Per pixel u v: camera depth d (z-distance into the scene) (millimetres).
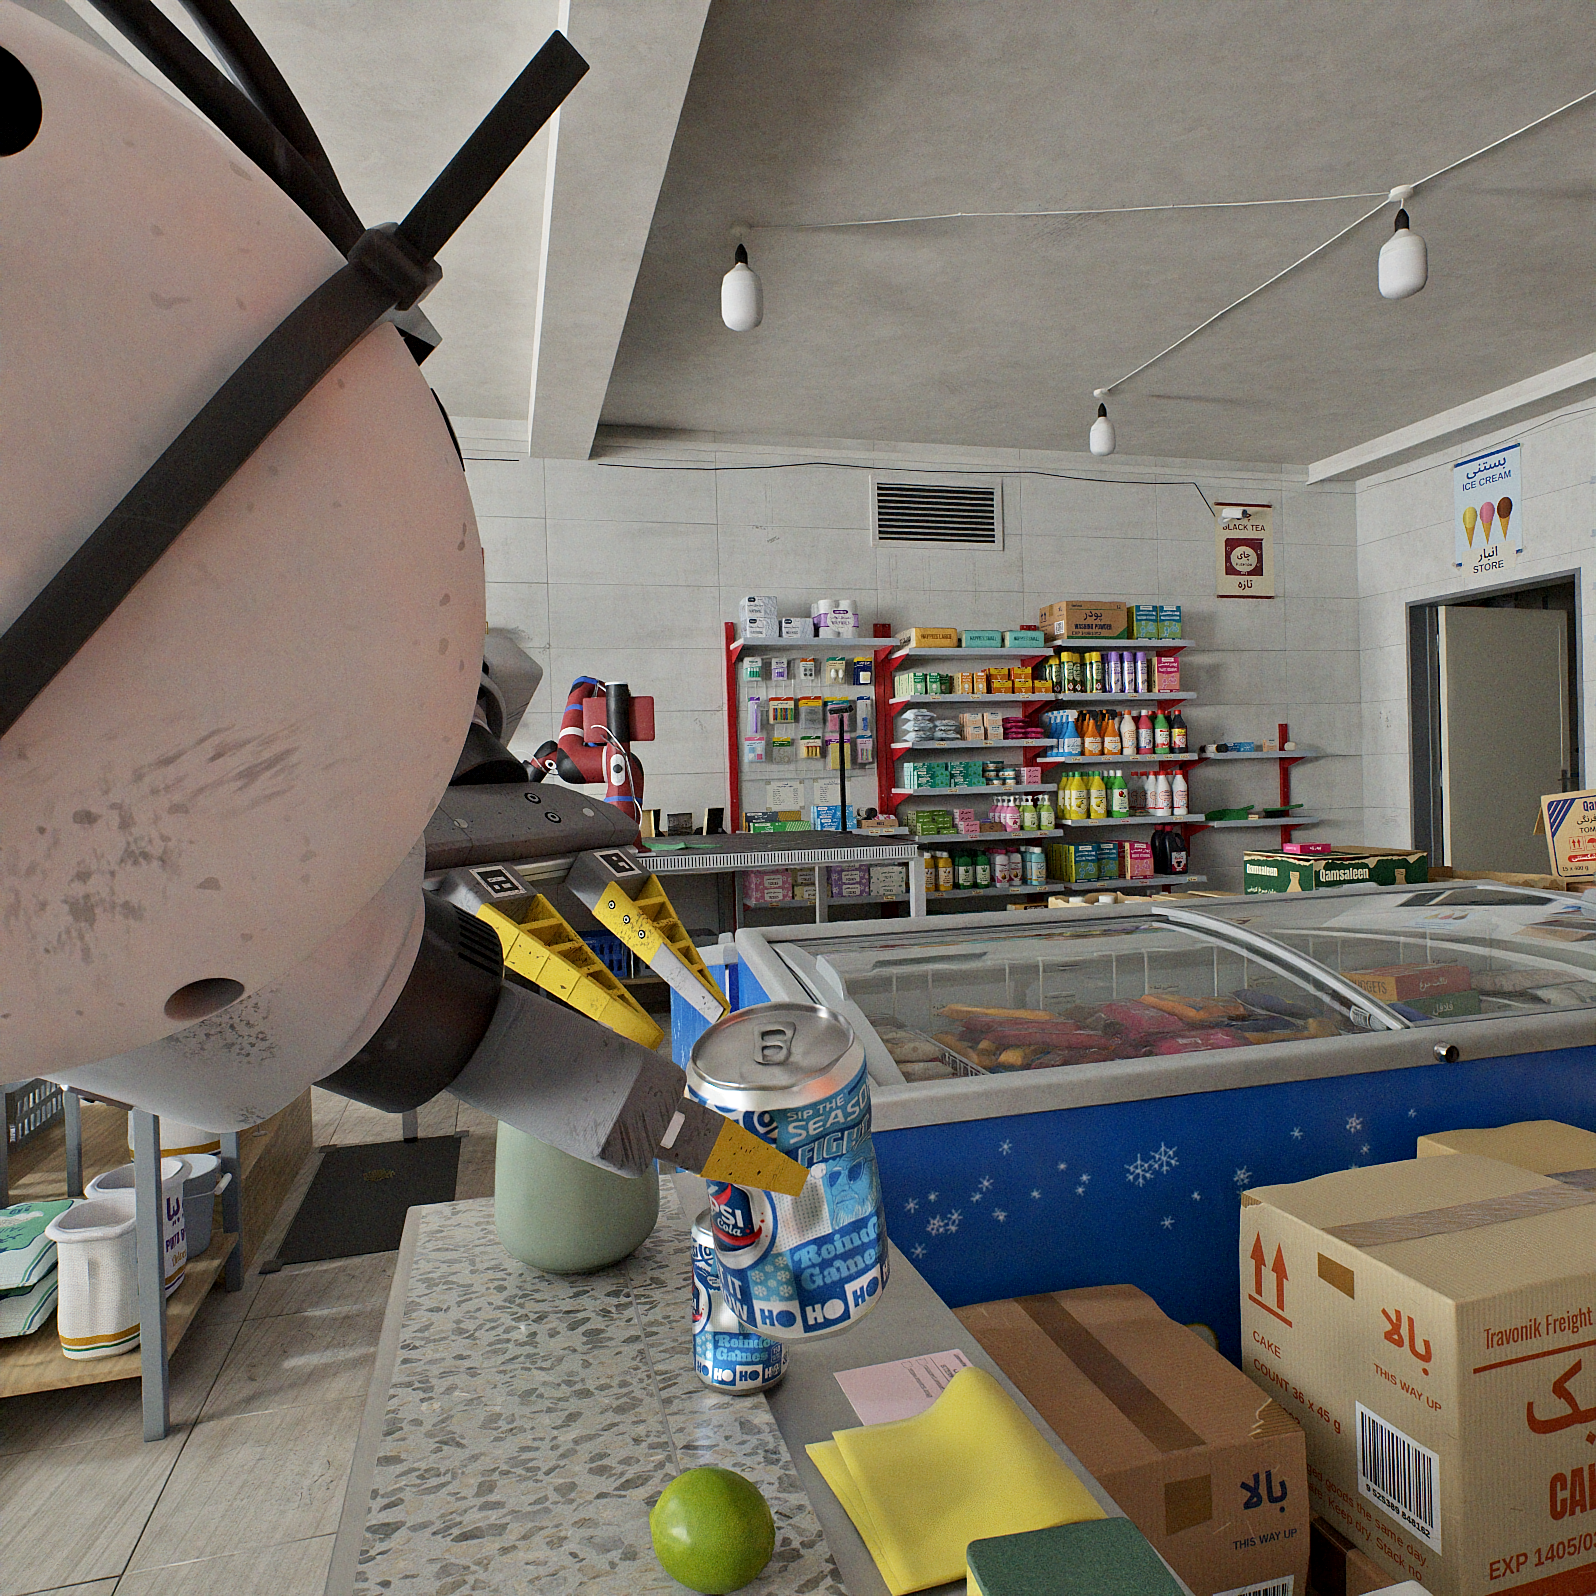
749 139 3178
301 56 2763
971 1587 559
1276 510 6785
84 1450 1954
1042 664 6358
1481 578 6080
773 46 2777
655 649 5757
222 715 97
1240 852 6719
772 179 3394
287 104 166
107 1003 105
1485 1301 964
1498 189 3580
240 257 84
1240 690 6717
